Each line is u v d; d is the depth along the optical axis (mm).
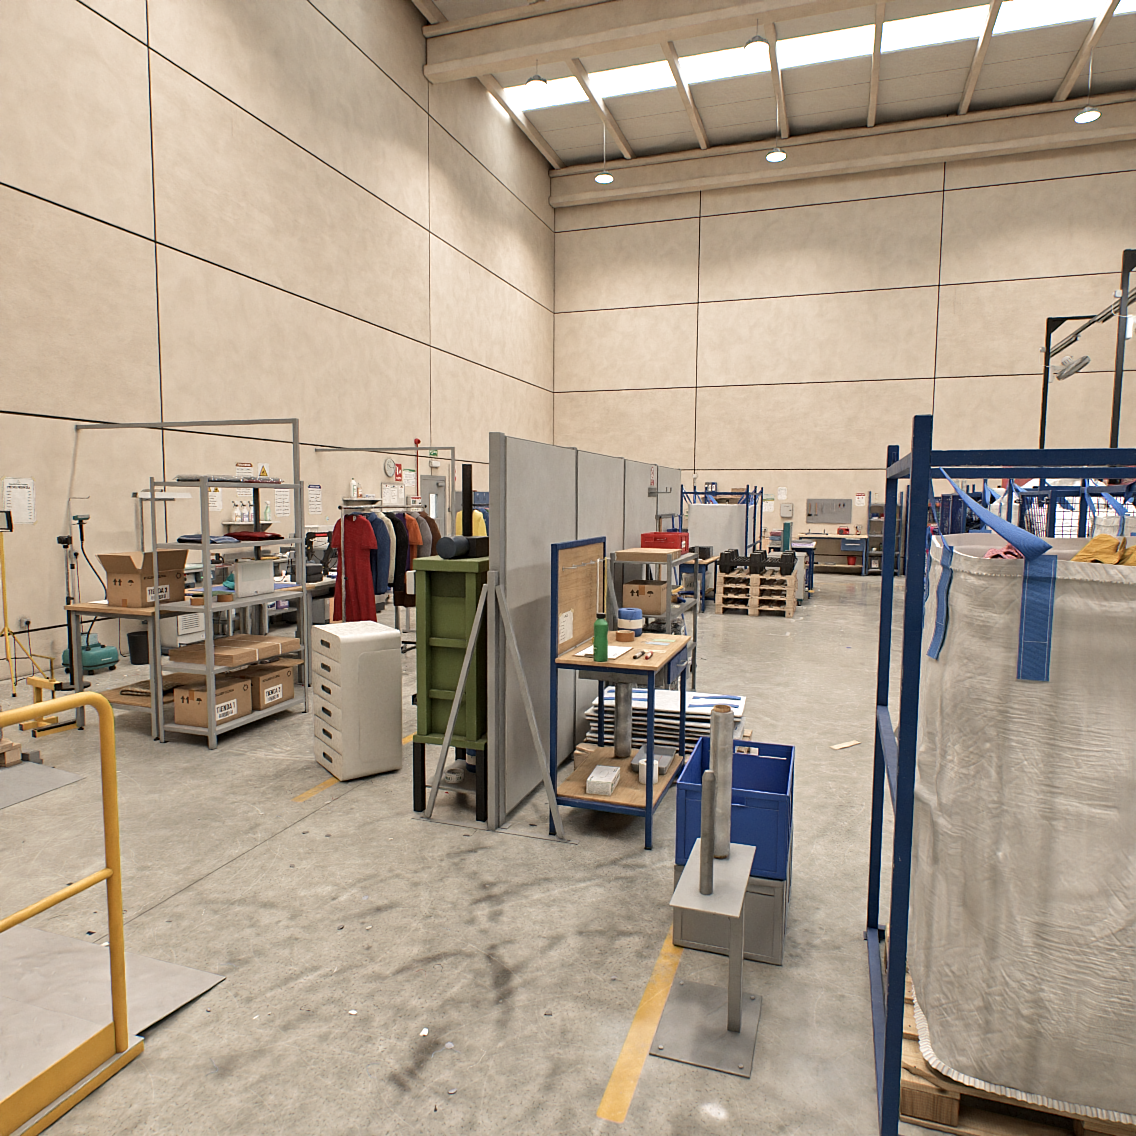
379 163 12480
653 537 6123
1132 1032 1838
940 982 2119
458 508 15172
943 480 17558
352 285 11916
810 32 14036
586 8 12753
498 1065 2336
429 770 4858
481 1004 2617
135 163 8231
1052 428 16796
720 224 18658
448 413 14966
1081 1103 1955
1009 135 16351
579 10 12792
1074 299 16478
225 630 9551
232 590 6470
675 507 7959
